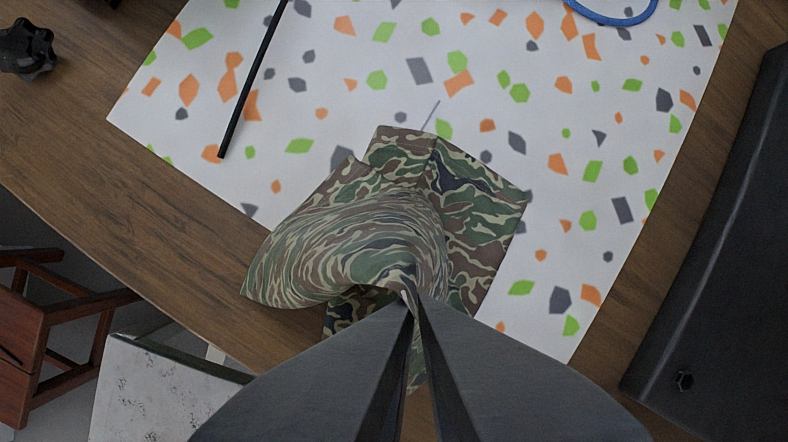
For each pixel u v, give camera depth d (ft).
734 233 0.953
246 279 0.886
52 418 3.420
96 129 0.938
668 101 1.067
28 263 2.853
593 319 1.028
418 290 0.460
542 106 1.032
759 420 0.945
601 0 1.061
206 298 0.949
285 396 0.189
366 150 0.979
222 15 0.971
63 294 3.490
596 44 1.053
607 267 1.031
